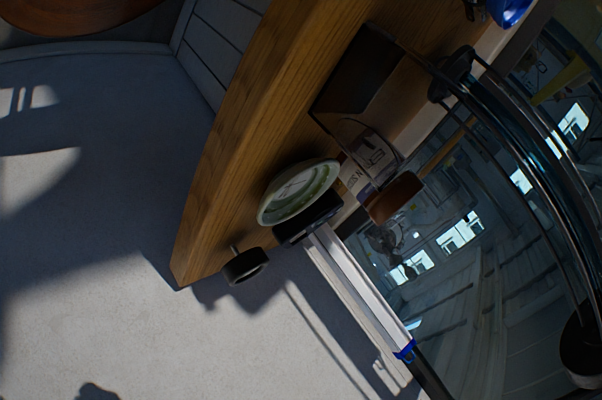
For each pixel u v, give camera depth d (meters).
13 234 0.223
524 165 0.154
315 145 0.223
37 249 0.243
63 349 0.192
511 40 0.215
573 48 0.560
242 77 0.145
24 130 0.319
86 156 0.392
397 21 0.133
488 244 5.531
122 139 0.470
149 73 0.687
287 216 0.272
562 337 0.150
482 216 5.583
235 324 0.361
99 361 0.215
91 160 0.394
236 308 0.380
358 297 0.403
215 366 0.299
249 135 0.156
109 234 0.338
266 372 0.328
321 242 0.443
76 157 0.376
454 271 6.375
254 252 0.279
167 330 0.300
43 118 0.366
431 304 5.793
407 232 6.675
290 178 0.193
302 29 0.108
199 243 0.243
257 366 0.328
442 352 3.404
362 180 0.260
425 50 0.187
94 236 0.320
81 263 0.282
